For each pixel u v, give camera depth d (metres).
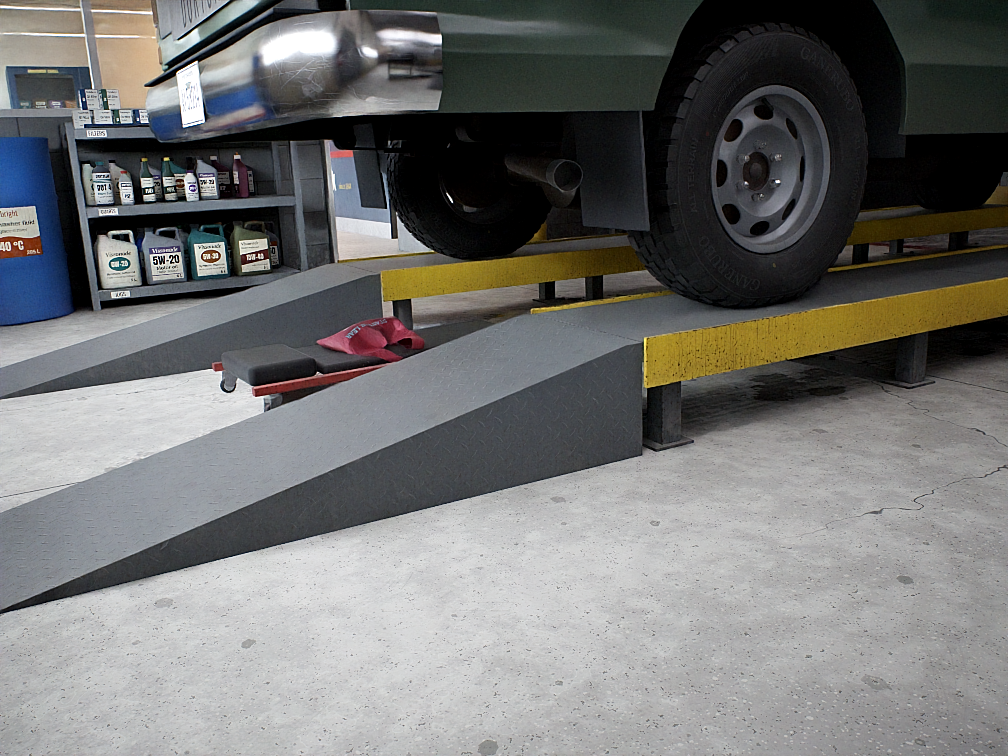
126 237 5.013
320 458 1.801
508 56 1.848
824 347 2.364
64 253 4.509
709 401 2.561
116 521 1.726
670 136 2.172
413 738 1.128
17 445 2.397
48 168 4.376
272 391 2.515
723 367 2.192
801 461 2.052
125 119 4.774
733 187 2.395
